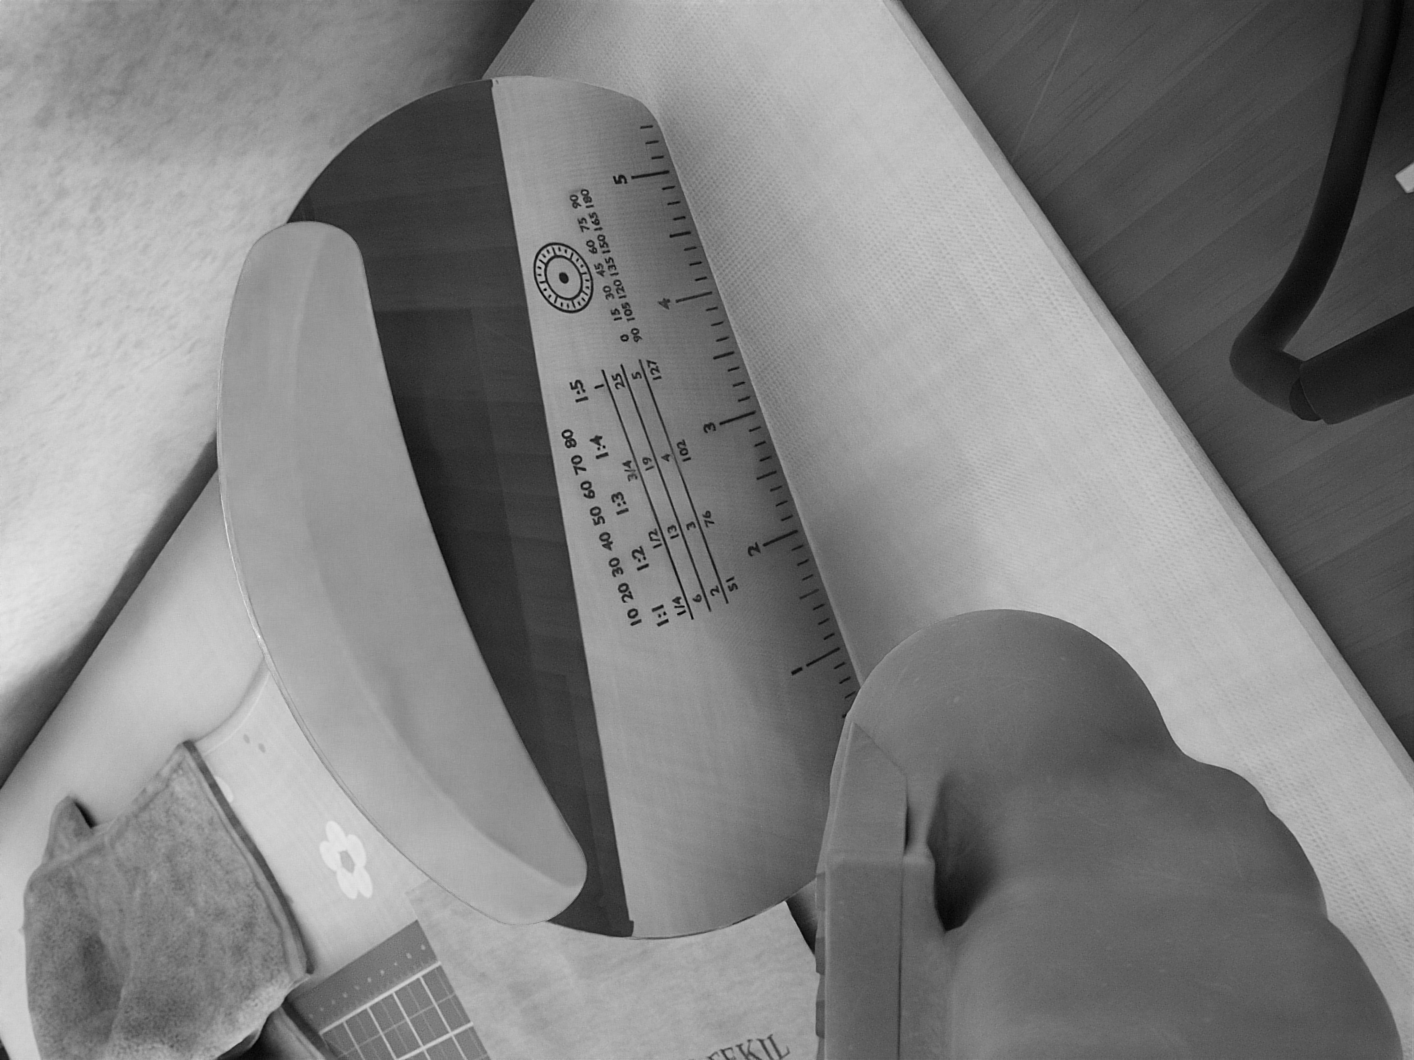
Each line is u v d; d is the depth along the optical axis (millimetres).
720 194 378
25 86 348
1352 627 313
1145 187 316
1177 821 120
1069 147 325
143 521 634
